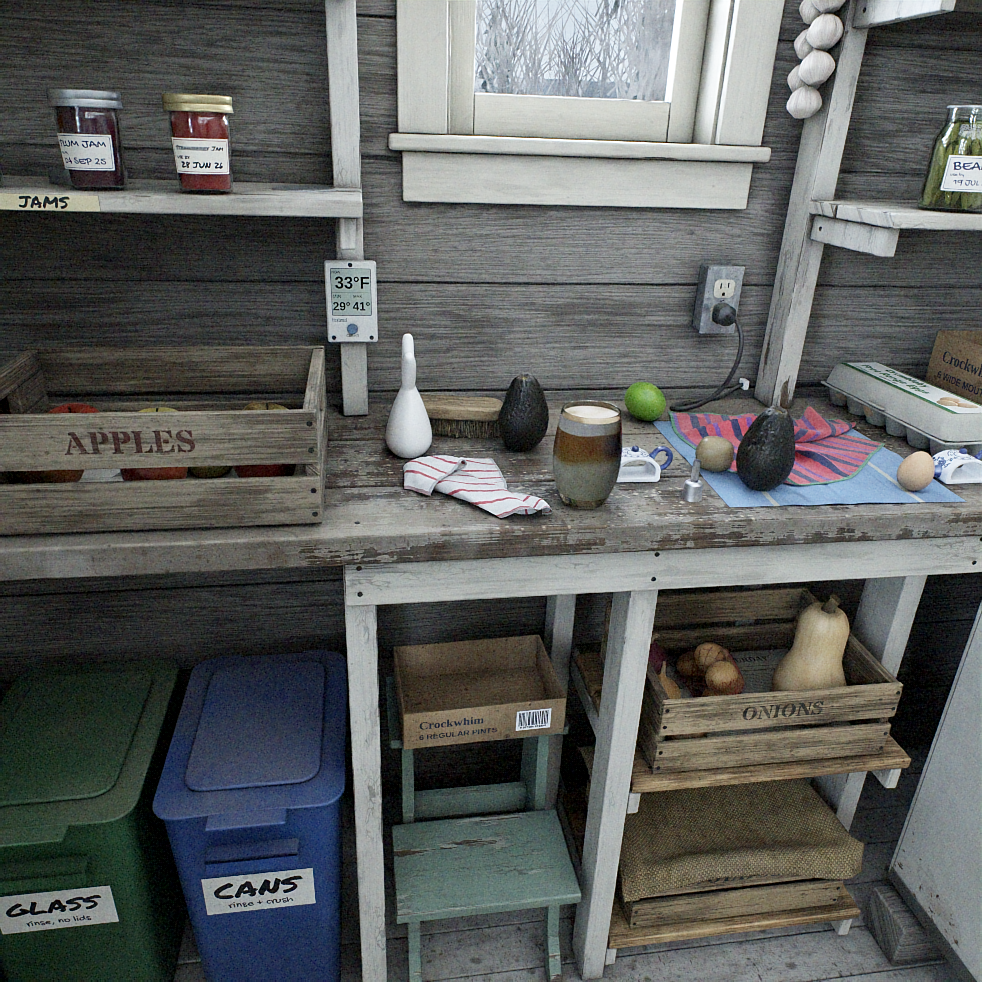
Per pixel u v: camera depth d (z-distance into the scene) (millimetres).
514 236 1232
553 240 1244
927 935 1341
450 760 1660
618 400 1376
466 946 1370
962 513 977
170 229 1153
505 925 1412
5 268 1141
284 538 852
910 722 1827
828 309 1365
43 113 1070
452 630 1523
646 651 1049
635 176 1208
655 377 1368
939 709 1823
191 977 1304
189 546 836
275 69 1090
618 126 1254
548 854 1297
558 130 1243
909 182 1294
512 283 1271
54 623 1387
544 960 1352
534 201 1200
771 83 1199
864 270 1346
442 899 1214
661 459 1098
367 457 1068
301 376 1077
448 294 1254
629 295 1300
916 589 1253
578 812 1534
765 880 1308
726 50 1168
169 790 1058
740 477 1004
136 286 1179
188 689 1248
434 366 1300
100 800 1039
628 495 984
